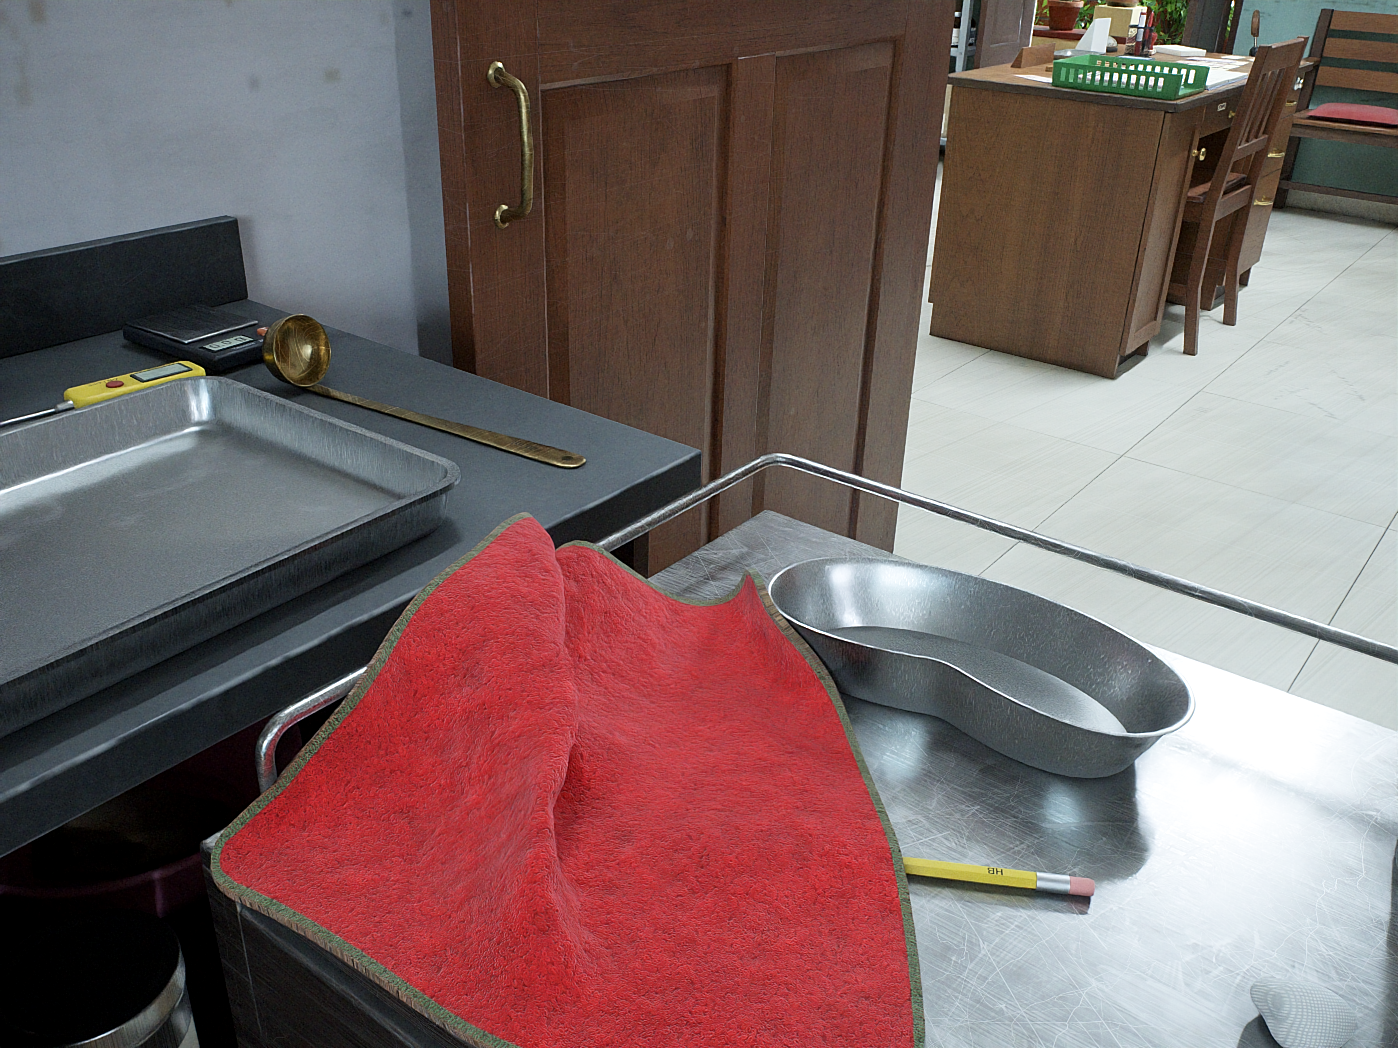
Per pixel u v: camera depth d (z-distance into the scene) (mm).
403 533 725
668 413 1544
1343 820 556
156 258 1073
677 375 1536
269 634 646
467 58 1109
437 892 492
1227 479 2952
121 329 1069
